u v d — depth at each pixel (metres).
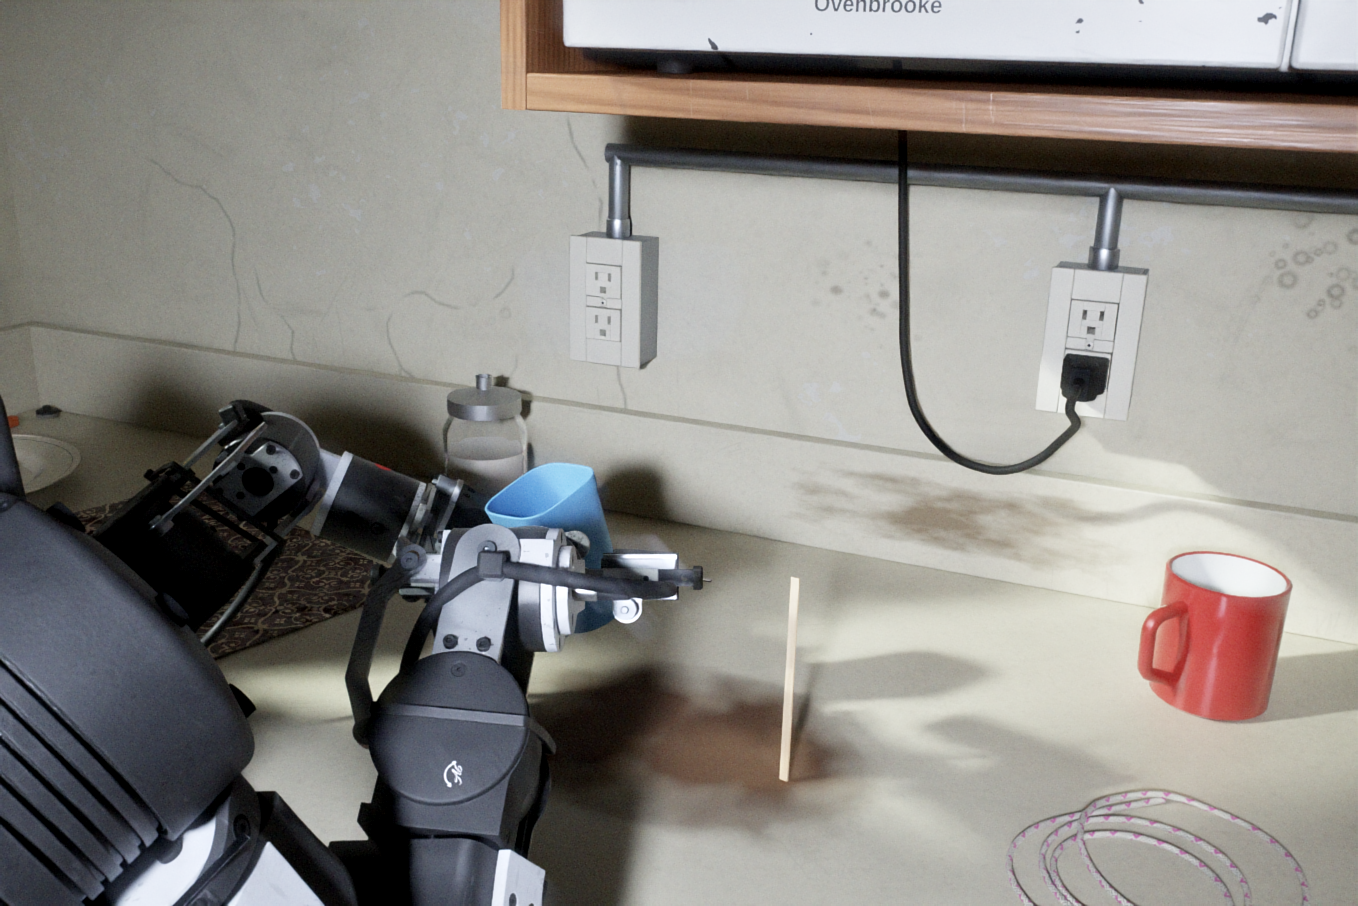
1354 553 0.975
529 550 0.553
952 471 1.084
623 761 0.812
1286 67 0.598
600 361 1.163
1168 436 1.026
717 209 1.125
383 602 0.551
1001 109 0.607
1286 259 0.955
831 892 0.693
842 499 1.132
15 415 1.482
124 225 1.407
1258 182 0.948
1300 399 0.979
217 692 0.331
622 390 1.214
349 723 0.848
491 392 1.159
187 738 0.326
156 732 0.319
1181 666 0.877
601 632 0.985
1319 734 0.864
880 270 1.082
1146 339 1.011
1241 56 0.575
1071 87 0.683
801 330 1.125
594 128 1.150
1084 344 0.987
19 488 0.435
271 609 1.004
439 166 1.225
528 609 0.552
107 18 1.335
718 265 1.139
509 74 0.705
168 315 1.418
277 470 0.773
